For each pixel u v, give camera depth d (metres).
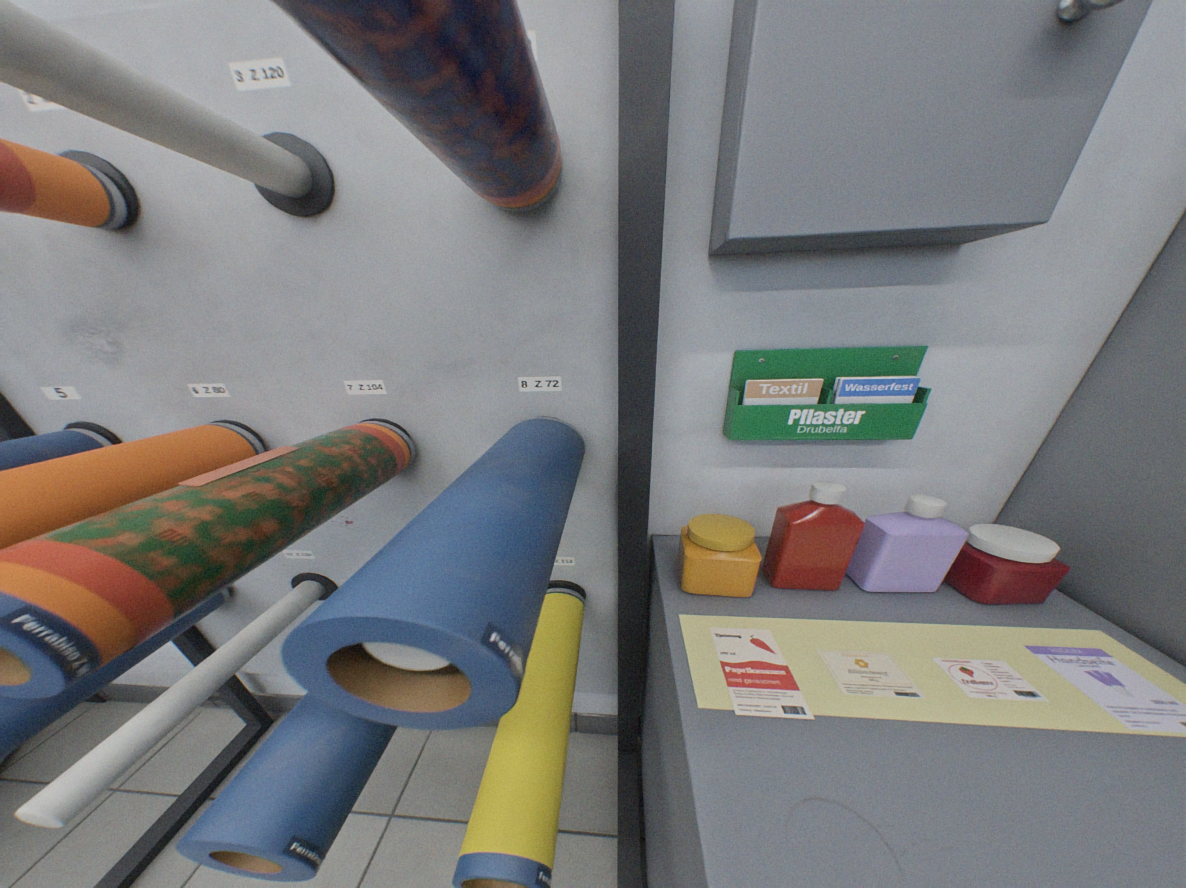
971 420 0.467
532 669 0.471
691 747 0.291
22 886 0.678
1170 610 0.362
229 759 0.850
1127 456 0.393
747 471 0.528
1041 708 0.311
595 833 0.726
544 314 0.422
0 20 0.184
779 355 0.442
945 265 0.391
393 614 0.146
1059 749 0.282
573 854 0.697
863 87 0.276
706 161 0.366
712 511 0.565
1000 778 0.265
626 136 0.322
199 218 0.402
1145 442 0.379
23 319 0.475
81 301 0.458
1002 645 0.371
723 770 0.275
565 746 0.405
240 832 0.311
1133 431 0.388
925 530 0.402
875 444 0.493
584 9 0.304
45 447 0.489
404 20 0.140
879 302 0.413
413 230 0.391
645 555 0.552
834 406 0.435
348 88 0.340
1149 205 0.355
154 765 0.866
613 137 0.342
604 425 0.482
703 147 0.361
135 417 0.535
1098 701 0.314
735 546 0.417
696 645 0.383
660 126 0.317
